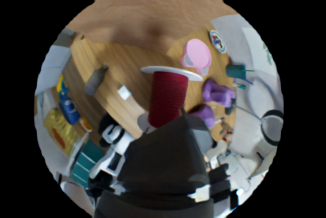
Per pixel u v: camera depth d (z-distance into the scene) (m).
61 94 0.524
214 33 0.159
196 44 0.184
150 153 0.062
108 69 0.174
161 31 0.085
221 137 0.458
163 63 0.203
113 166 0.357
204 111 0.233
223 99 0.180
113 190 0.221
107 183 0.238
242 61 0.171
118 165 0.381
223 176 0.134
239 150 0.484
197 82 0.246
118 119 0.237
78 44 0.090
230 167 0.250
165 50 0.164
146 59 0.189
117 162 0.394
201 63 0.214
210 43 0.191
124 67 0.184
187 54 0.183
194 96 0.264
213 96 0.220
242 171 0.321
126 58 0.175
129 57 0.176
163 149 0.058
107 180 0.259
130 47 0.164
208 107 0.228
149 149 0.068
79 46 0.098
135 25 0.071
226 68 0.240
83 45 0.105
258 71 0.096
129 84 0.206
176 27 0.065
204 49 0.194
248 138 0.320
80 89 0.701
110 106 0.216
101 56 0.151
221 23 0.101
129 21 0.058
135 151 0.078
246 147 0.351
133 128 0.261
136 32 0.099
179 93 0.135
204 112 0.234
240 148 0.461
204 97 0.257
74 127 0.745
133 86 0.211
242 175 0.273
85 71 0.151
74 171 0.319
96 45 0.128
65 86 0.542
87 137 0.935
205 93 0.243
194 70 0.228
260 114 0.166
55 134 0.350
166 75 0.124
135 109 0.238
